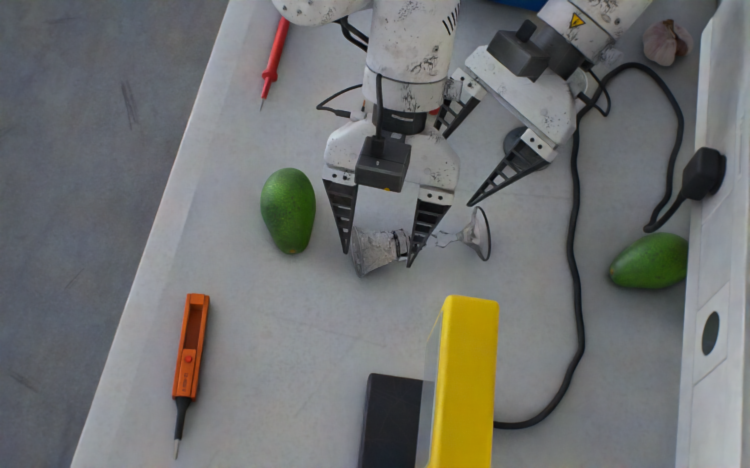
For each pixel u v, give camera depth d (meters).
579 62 1.005
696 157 0.955
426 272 1.094
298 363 1.031
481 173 1.158
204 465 0.975
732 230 0.892
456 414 0.806
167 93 2.161
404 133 0.965
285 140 1.146
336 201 1.036
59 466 1.793
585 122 1.206
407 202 1.129
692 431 0.878
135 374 1.006
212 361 1.021
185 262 1.065
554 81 1.000
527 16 1.267
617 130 1.207
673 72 1.256
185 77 2.184
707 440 0.841
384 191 1.132
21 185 2.025
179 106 2.150
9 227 1.982
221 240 1.081
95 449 0.969
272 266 1.075
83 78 2.152
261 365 1.026
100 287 1.950
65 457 1.801
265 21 1.216
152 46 2.209
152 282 1.051
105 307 1.933
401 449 0.986
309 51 1.204
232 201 1.104
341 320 1.057
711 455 0.825
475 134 1.180
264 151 1.136
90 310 1.927
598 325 1.090
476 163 1.163
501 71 1.023
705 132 1.030
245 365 1.023
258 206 1.105
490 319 0.846
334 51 1.208
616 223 1.150
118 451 0.971
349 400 1.020
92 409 0.985
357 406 1.019
